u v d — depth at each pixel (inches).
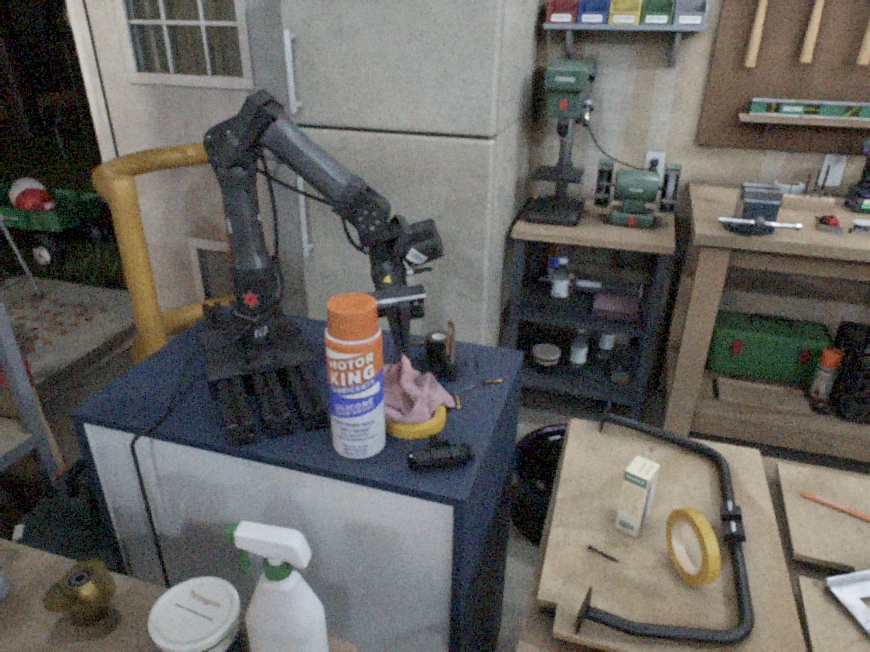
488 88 75.75
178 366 49.13
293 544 28.72
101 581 36.50
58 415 106.31
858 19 84.80
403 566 40.98
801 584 38.01
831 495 44.77
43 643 35.77
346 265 92.44
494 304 94.85
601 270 111.28
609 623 34.37
